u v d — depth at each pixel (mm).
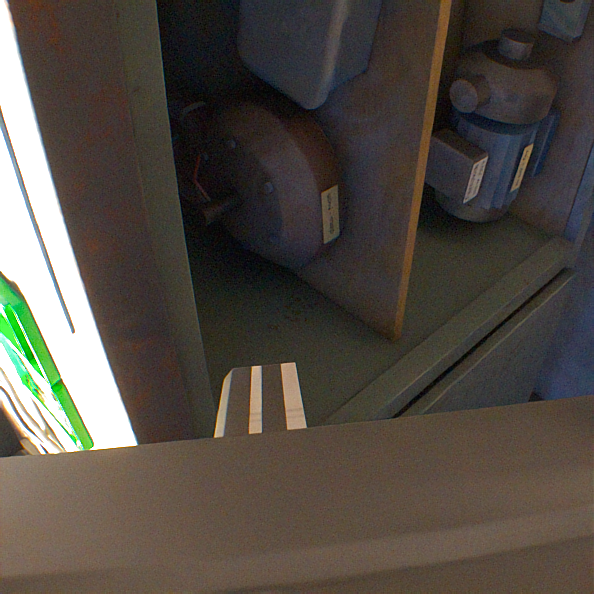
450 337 771
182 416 366
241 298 785
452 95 717
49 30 183
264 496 62
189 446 71
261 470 66
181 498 62
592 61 747
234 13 623
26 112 196
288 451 70
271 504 61
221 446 71
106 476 65
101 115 218
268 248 688
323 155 622
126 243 264
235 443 71
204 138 679
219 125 635
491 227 939
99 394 337
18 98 194
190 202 899
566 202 894
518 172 816
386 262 691
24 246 275
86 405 382
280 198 627
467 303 827
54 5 179
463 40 847
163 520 58
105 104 217
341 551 56
